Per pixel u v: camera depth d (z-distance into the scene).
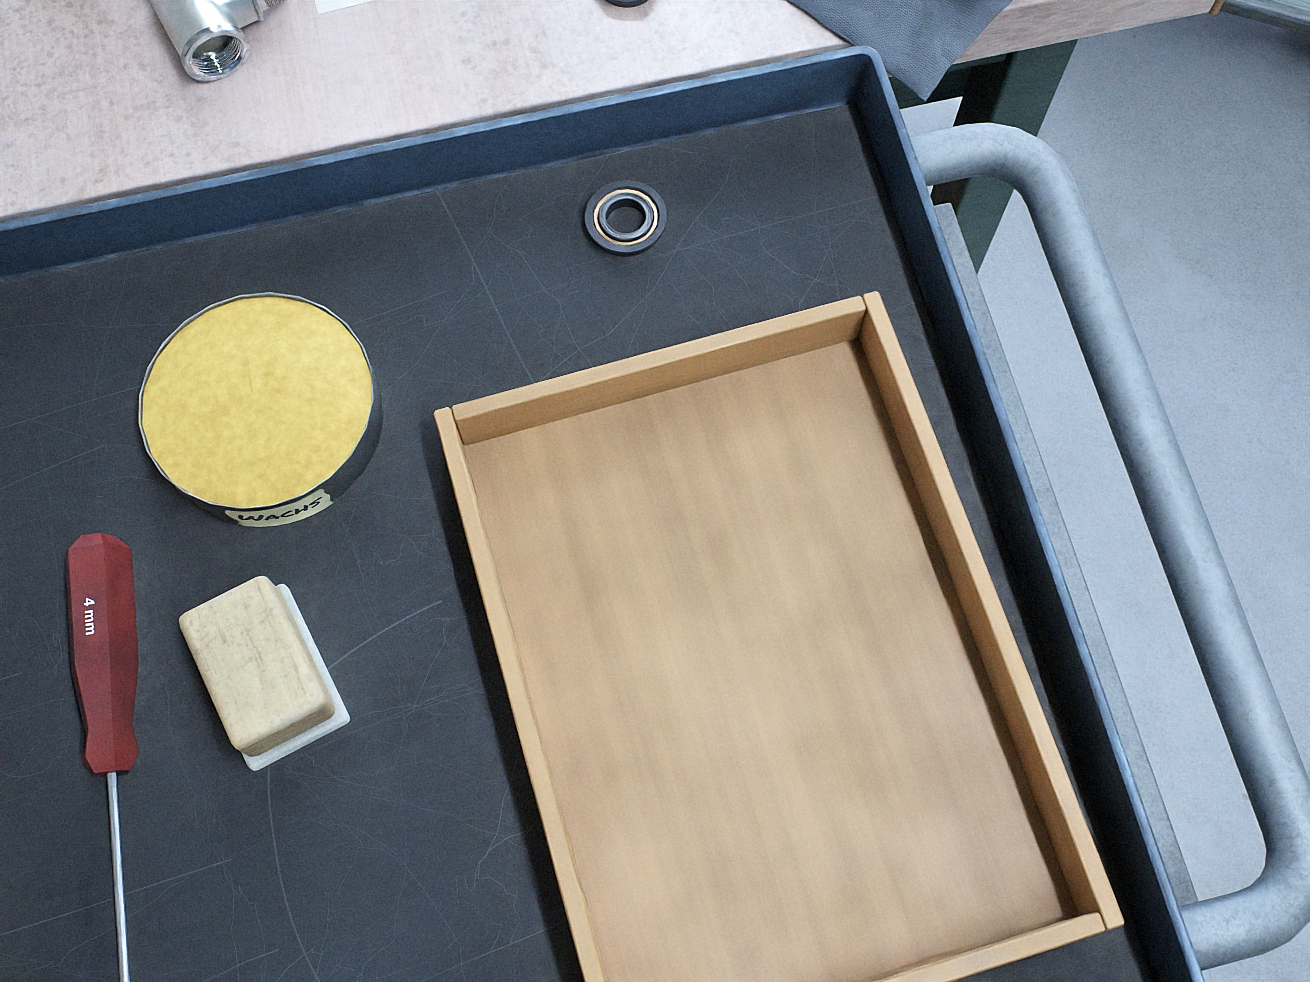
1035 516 0.529
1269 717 0.511
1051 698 0.539
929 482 0.544
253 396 0.555
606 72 0.702
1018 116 0.873
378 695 0.540
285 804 0.526
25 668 0.544
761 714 0.533
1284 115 1.585
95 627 0.523
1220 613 0.524
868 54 0.600
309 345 0.565
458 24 0.712
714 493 0.563
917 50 0.695
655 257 0.603
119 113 0.695
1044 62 0.824
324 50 0.707
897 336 0.591
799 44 0.708
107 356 0.588
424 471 0.571
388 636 0.548
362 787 0.528
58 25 0.712
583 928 0.483
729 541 0.556
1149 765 0.571
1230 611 0.525
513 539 0.557
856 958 0.504
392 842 0.522
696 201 0.612
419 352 0.588
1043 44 0.752
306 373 0.559
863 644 0.542
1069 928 0.482
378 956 0.508
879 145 0.617
